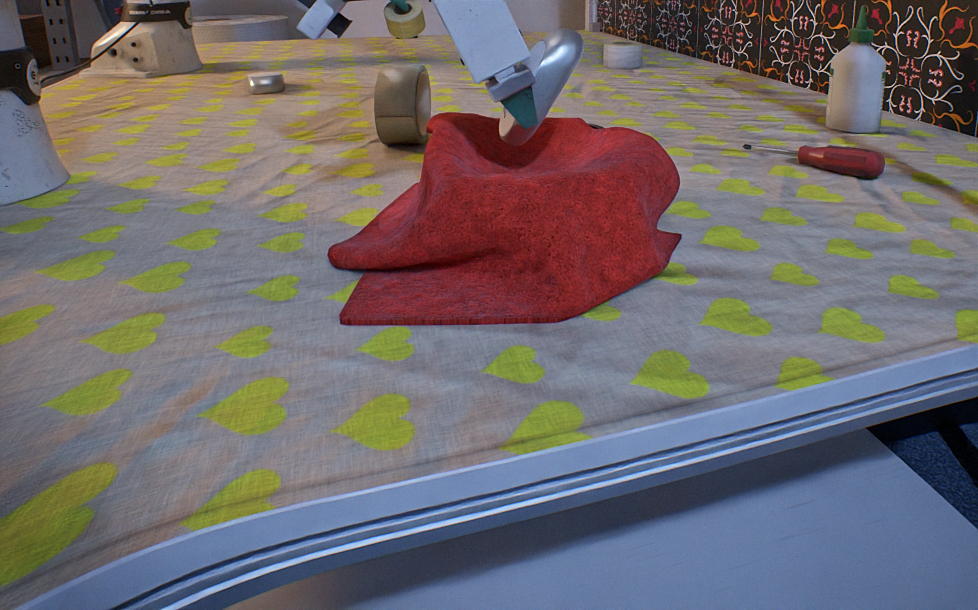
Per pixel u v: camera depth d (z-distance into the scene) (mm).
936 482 1229
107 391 359
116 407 346
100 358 389
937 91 923
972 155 788
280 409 345
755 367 381
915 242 547
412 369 380
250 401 351
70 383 368
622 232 477
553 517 877
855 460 972
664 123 940
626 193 490
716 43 1467
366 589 776
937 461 1279
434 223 466
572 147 626
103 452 317
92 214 607
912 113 968
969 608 778
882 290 468
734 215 605
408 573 795
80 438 327
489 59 486
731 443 374
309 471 303
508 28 484
